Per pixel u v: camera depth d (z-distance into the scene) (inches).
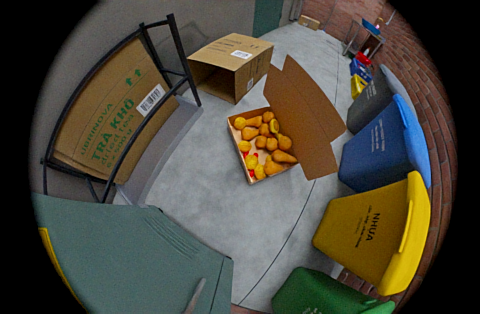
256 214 24.02
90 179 13.79
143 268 6.68
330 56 45.00
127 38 8.48
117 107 14.71
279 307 13.81
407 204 5.49
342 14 36.08
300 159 22.20
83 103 7.96
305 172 21.78
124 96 15.01
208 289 9.12
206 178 25.61
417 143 6.07
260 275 20.25
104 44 5.80
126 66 12.10
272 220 23.75
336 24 49.00
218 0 15.37
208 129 28.63
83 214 5.07
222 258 18.15
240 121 26.38
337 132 12.12
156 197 23.91
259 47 24.06
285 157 23.23
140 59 13.62
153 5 7.06
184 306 5.34
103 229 6.40
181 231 19.22
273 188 25.53
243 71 23.07
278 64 37.14
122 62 10.94
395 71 17.96
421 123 9.49
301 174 26.50
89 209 6.30
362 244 9.82
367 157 17.24
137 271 5.84
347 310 4.30
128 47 10.04
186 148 27.21
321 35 57.76
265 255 21.65
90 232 4.61
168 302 4.88
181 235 17.89
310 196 25.23
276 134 25.21
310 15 55.01
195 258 13.98
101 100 11.07
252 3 23.08
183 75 19.00
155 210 19.51
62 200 3.08
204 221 23.24
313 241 21.51
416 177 5.24
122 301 2.21
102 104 11.60
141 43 11.58
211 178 25.65
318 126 15.05
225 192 25.00
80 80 5.60
